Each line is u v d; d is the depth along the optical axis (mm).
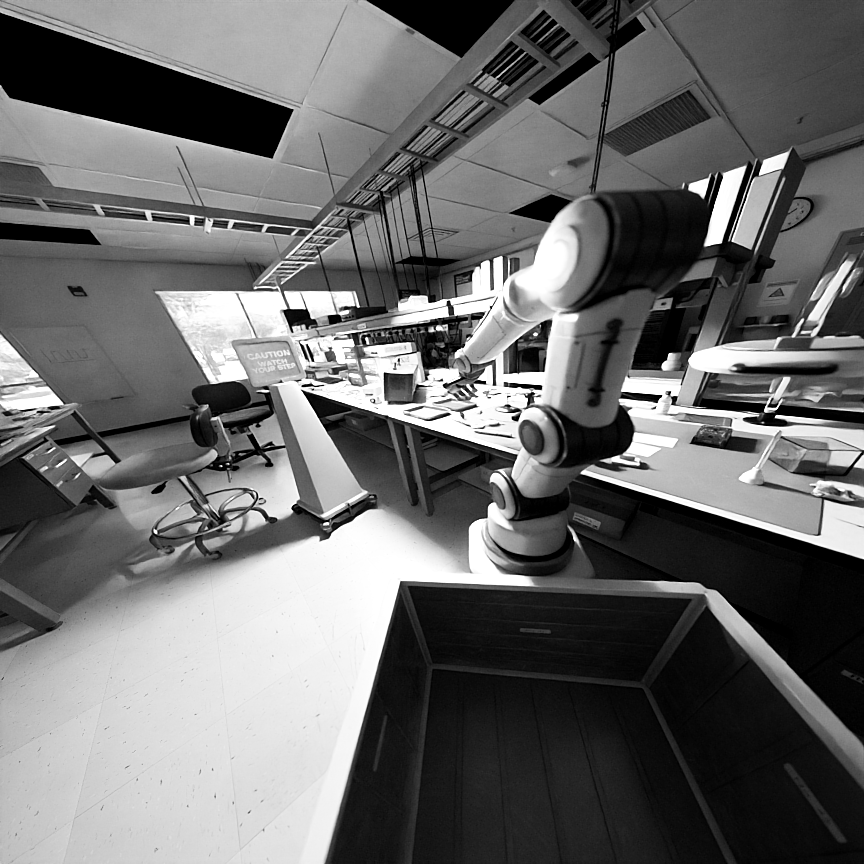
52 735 816
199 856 597
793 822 355
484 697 677
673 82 1610
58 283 3394
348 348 2016
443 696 686
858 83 1756
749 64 1537
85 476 1887
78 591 1327
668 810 501
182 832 629
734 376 1405
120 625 1136
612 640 589
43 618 1110
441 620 625
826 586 655
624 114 1832
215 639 1044
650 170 2597
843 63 1591
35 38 1096
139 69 1250
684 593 476
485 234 3947
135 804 675
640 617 533
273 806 652
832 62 1577
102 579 1386
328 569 1315
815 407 922
